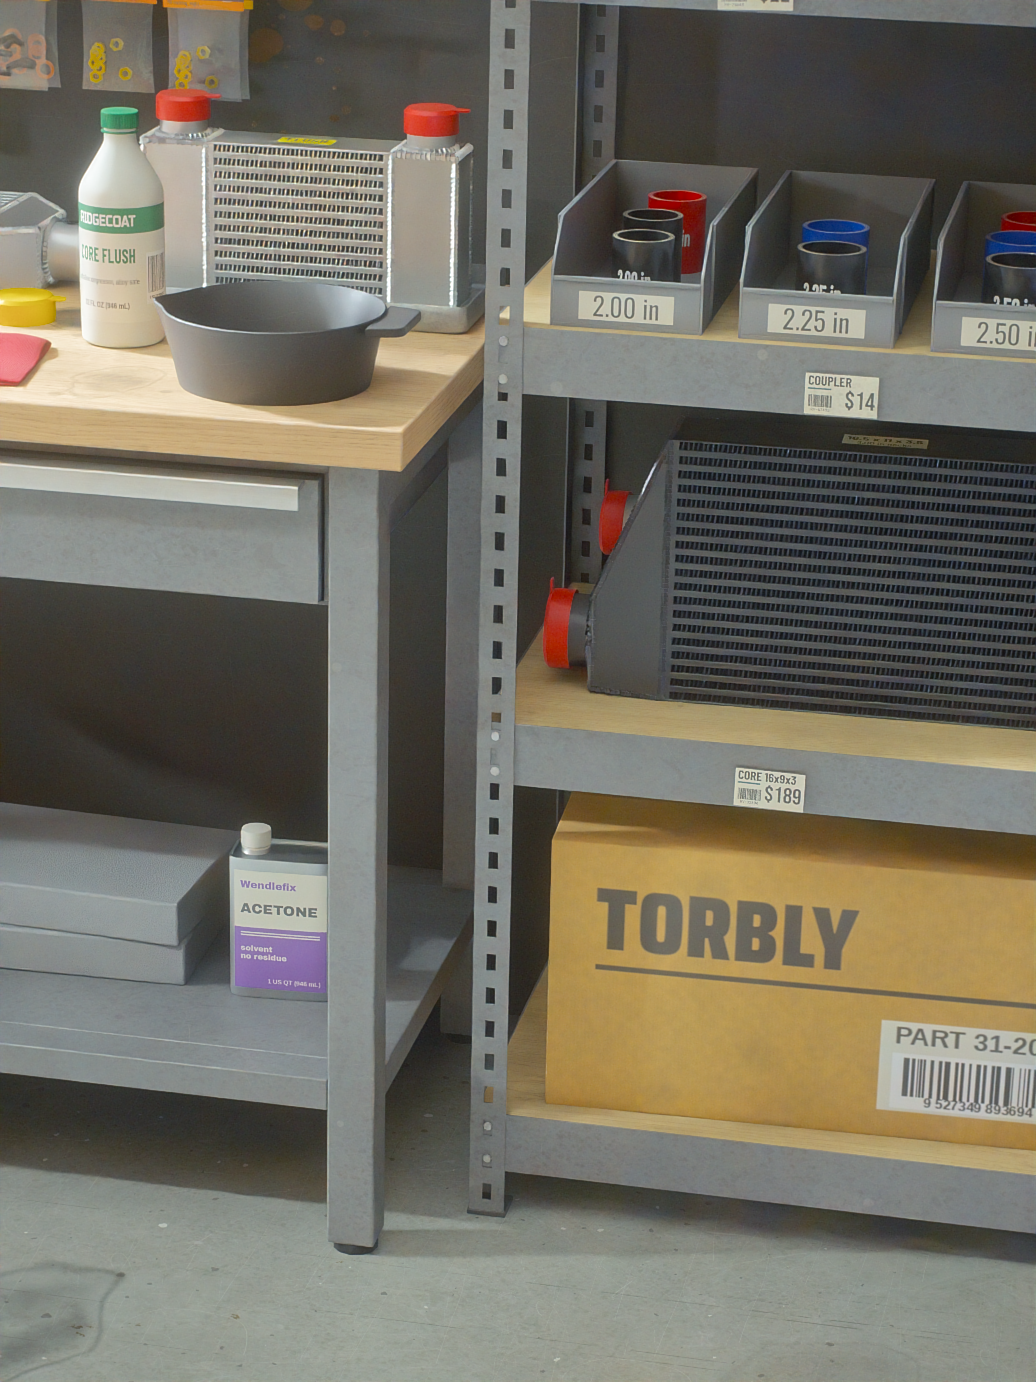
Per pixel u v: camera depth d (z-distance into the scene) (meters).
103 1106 3.835
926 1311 3.445
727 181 3.555
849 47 3.620
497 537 3.825
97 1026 3.570
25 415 3.255
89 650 4.040
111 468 3.273
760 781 3.383
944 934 3.456
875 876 3.448
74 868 3.713
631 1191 3.672
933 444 3.404
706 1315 3.428
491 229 3.255
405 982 3.690
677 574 3.455
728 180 3.555
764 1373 3.325
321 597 3.301
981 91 3.607
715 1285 3.485
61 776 4.104
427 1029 4.042
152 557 3.310
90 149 3.833
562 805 3.954
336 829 3.367
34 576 3.343
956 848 3.494
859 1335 3.397
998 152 3.625
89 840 3.790
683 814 3.566
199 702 4.033
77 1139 3.758
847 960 3.483
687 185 3.565
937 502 3.375
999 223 3.511
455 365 3.421
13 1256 3.510
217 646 4.004
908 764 3.350
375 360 3.329
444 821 3.914
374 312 3.364
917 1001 3.485
